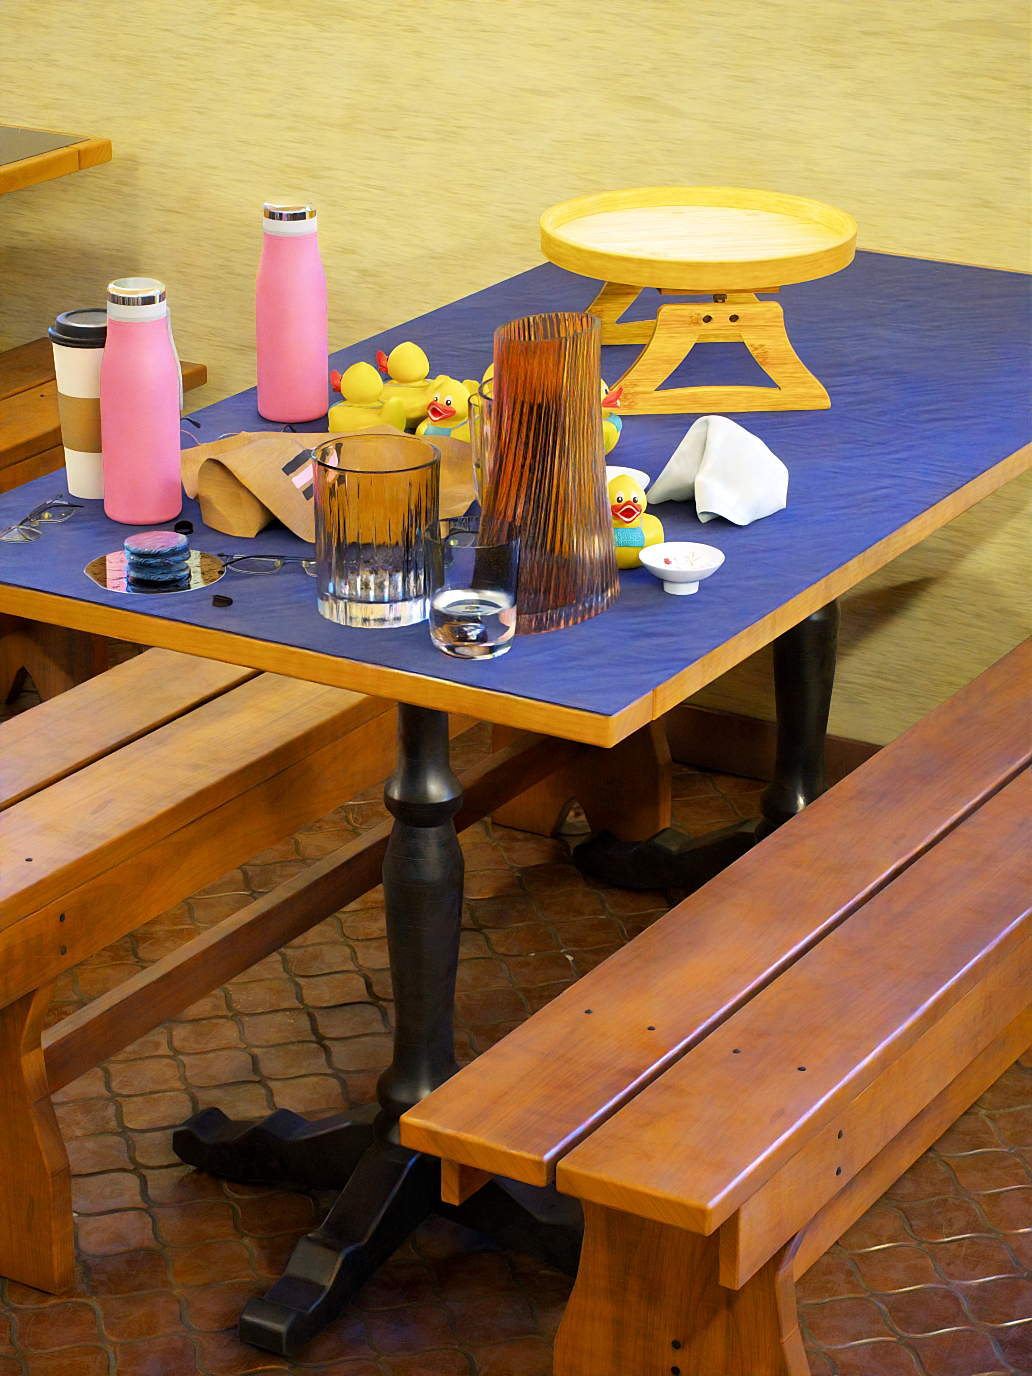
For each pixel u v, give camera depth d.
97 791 3.385
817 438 3.478
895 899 3.165
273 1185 3.579
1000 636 4.342
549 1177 2.724
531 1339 3.308
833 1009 2.957
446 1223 3.509
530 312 3.916
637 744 4.292
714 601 3.030
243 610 3.000
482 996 3.989
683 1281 2.967
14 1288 3.388
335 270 4.688
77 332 3.217
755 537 3.191
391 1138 3.418
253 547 3.155
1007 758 3.481
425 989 3.365
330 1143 3.488
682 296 3.986
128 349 3.150
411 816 3.294
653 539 3.093
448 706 2.862
